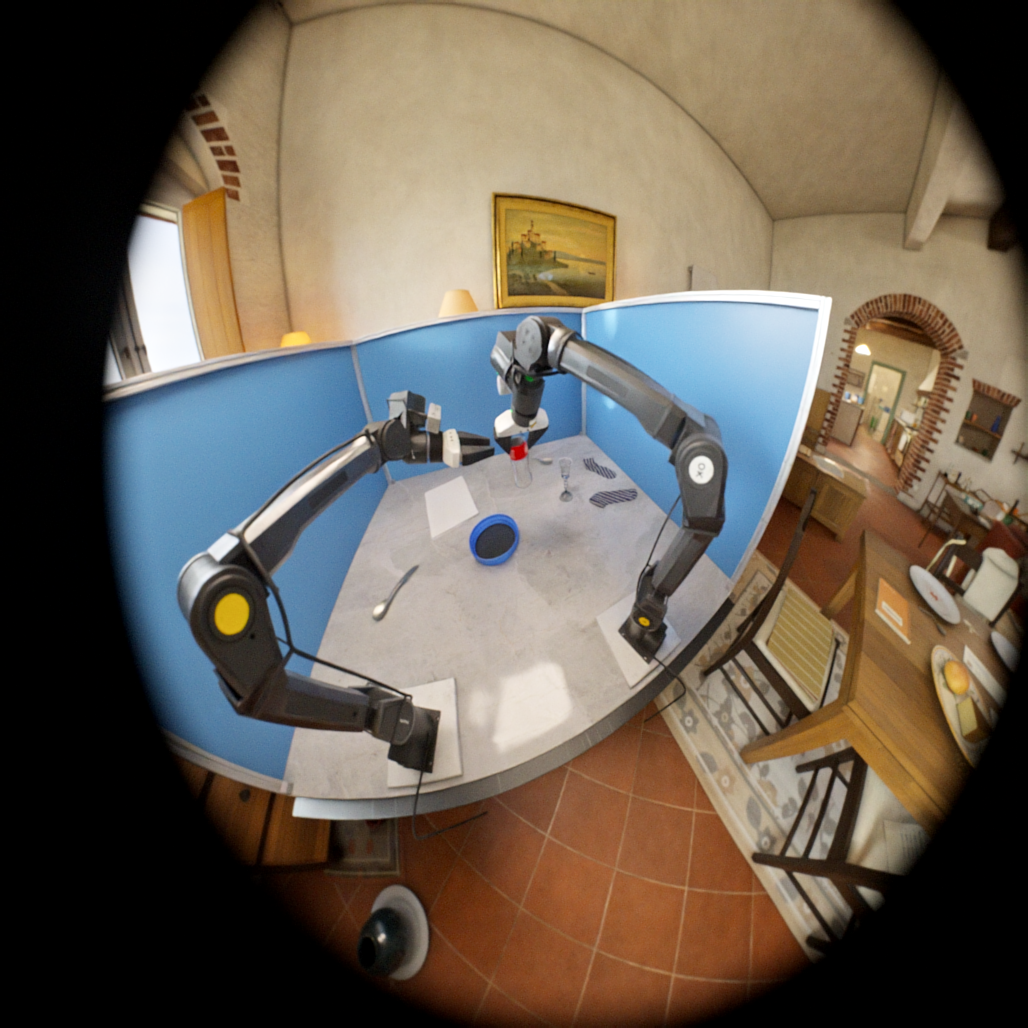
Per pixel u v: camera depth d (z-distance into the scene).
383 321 1.069
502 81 0.717
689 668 0.812
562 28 0.579
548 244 1.375
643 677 0.326
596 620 0.441
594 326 1.014
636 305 0.706
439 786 0.153
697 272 1.997
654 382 0.249
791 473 1.649
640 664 0.347
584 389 1.226
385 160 0.656
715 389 0.483
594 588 0.522
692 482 0.204
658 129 1.262
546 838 0.305
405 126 0.612
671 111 1.197
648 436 0.780
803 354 0.263
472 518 0.727
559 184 1.240
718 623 0.398
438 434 0.367
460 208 1.042
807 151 0.886
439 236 1.055
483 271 1.287
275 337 0.550
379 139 0.566
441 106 0.653
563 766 0.529
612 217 1.455
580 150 1.170
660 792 0.411
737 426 0.438
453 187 0.959
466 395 0.950
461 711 0.266
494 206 1.095
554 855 0.258
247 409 0.154
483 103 0.758
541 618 0.453
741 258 2.377
